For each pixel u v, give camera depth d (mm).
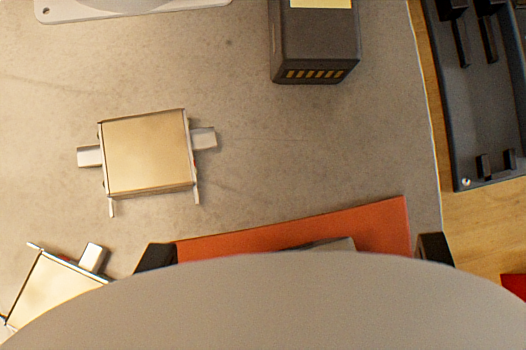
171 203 365
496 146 440
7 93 406
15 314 331
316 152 358
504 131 443
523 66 429
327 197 348
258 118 372
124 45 402
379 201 333
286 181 356
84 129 389
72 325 54
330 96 367
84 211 373
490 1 449
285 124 367
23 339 58
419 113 352
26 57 411
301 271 51
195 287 53
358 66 370
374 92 362
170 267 62
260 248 338
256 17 392
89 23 411
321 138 360
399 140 349
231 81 382
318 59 322
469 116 455
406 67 363
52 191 380
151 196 369
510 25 447
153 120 353
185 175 340
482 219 437
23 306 332
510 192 438
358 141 355
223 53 389
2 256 372
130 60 398
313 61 324
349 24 323
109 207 351
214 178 365
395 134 351
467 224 439
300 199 351
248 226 352
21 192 383
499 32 471
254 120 372
